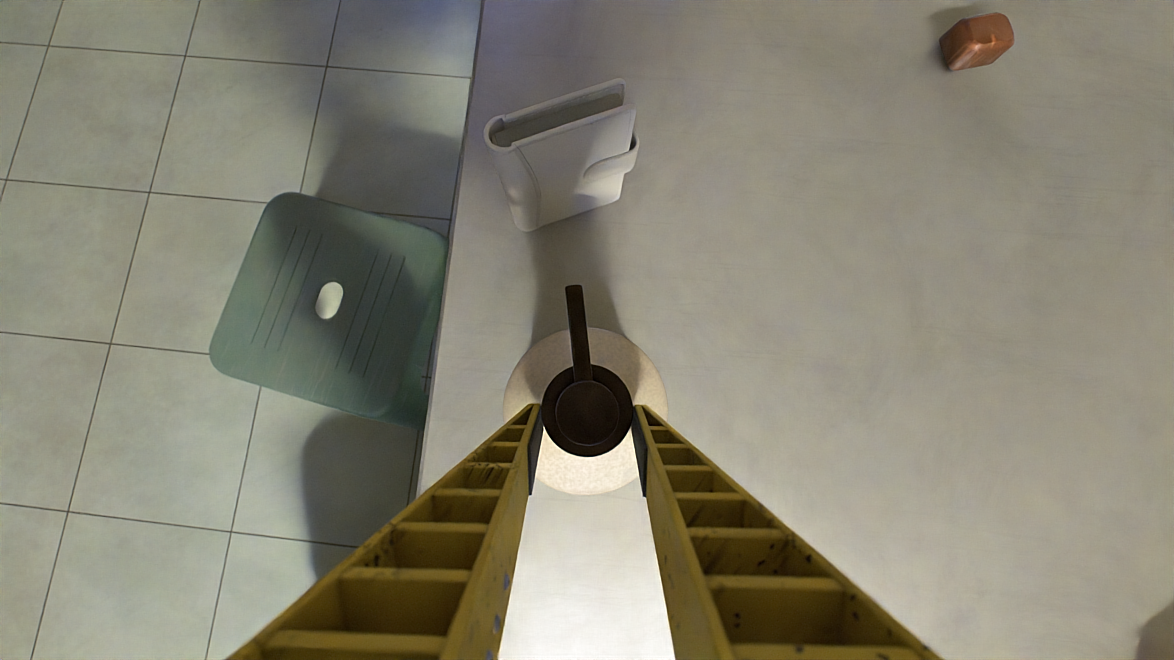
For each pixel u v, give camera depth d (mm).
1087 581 284
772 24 349
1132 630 279
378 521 797
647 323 315
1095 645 279
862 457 299
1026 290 313
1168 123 330
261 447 821
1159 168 325
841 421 302
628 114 228
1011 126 332
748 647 60
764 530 86
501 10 356
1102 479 293
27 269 882
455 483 110
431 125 911
